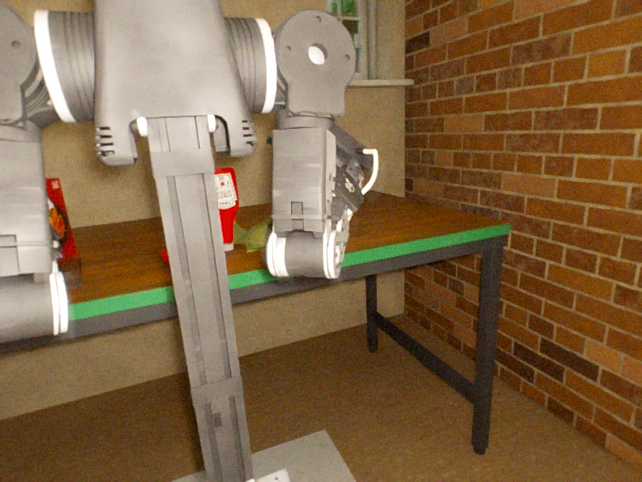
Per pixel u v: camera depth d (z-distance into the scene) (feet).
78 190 5.279
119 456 4.808
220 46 1.260
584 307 4.461
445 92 5.893
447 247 3.593
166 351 6.266
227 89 1.298
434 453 4.584
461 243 3.645
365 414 5.262
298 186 1.482
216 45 1.255
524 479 4.191
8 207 1.113
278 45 1.375
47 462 4.782
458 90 5.652
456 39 5.532
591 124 4.071
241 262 3.095
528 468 4.318
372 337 6.579
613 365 4.269
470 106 5.498
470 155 5.645
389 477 4.308
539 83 4.516
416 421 5.087
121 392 6.015
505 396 5.445
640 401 4.075
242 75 1.350
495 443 4.673
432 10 5.862
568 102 4.250
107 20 1.137
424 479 4.260
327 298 7.199
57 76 1.164
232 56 1.290
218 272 1.536
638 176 3.759
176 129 1.361
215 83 1.281
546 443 4.631
